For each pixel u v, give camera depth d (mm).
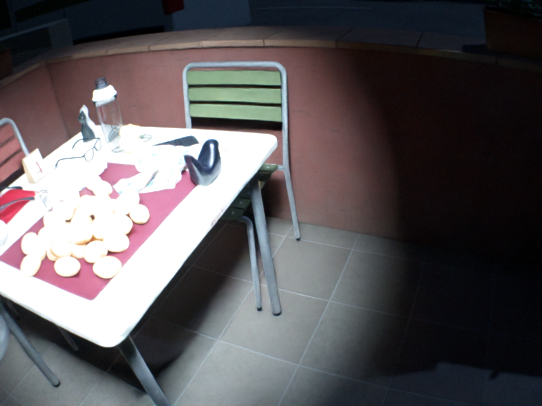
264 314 1654
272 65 1548
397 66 1457
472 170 1560
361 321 1567
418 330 1490
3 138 1538
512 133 1393
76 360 1512
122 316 720
